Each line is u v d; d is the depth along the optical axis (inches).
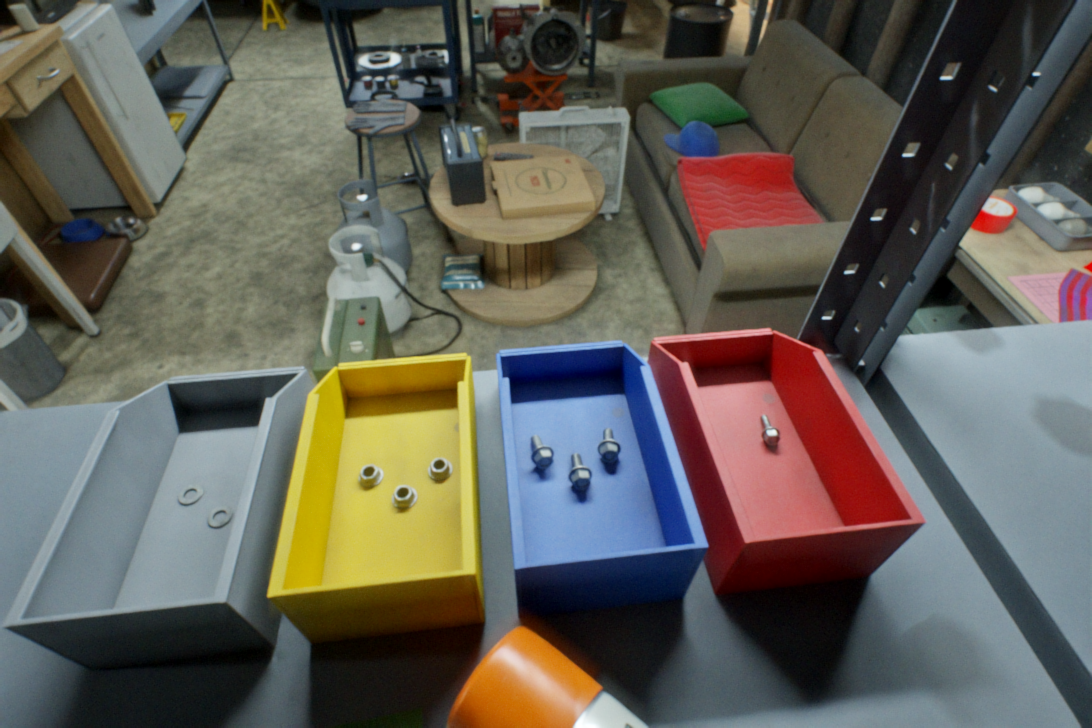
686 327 90.47
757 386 18.86
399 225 97.53
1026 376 19.43
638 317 99.34
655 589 13.63
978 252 56.28
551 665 11.20
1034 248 56.77
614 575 12.71
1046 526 15.74
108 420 14.34
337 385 17.31
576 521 15.59
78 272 102.43
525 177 91.49
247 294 102.85
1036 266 54.83
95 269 103.03
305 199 123.87
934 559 15.09
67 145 109.15
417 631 13.81
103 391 87.57
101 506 13.86
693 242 93.45
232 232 115.56
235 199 123.73
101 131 105.60
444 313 99.04
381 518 15.62
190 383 17.12
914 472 16.87
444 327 97.40
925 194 15.73
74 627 11.41
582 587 13.00
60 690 12.92
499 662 11.00
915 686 13.07
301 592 11.50
